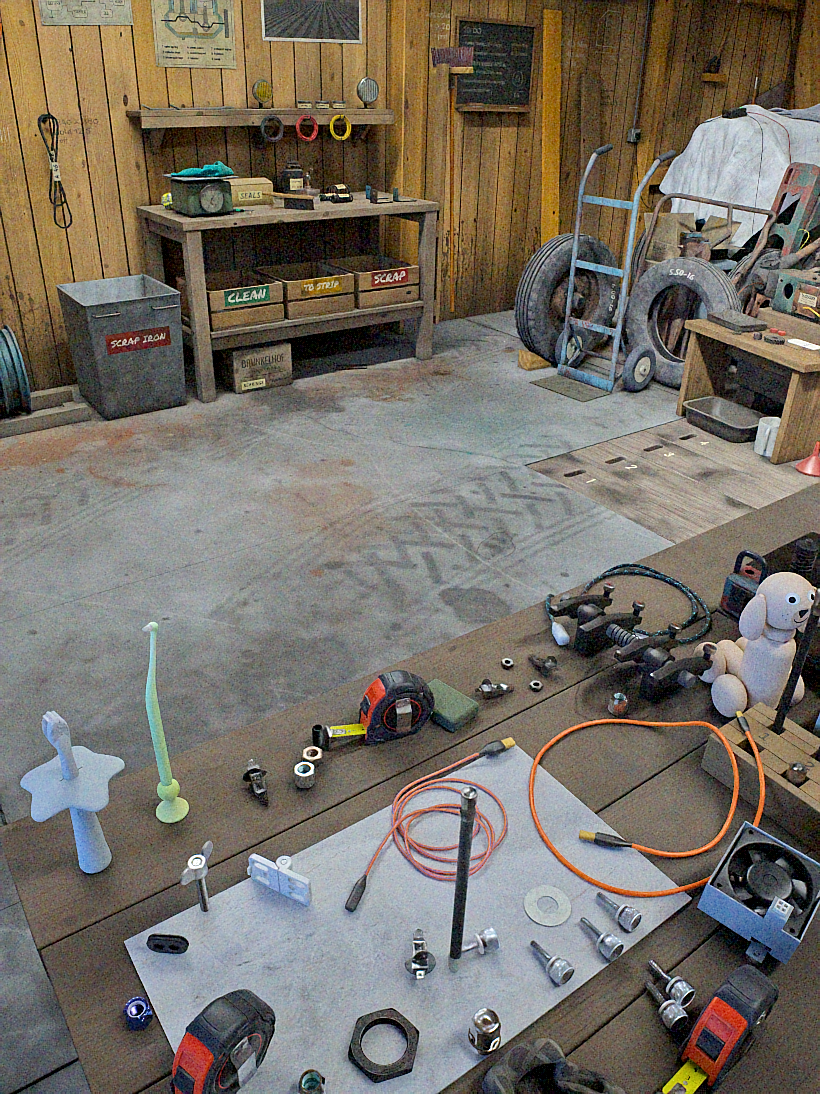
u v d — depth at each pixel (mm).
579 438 3688
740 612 975
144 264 4155
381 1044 571
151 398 3832
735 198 4784
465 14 4587
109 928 648
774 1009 598
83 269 3990
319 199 4146
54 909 661
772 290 3879
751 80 6216
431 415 3897
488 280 5533
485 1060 565
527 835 740
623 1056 567
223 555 2720
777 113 4929
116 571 2617
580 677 946
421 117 4561
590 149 5440
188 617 2404
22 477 3215
